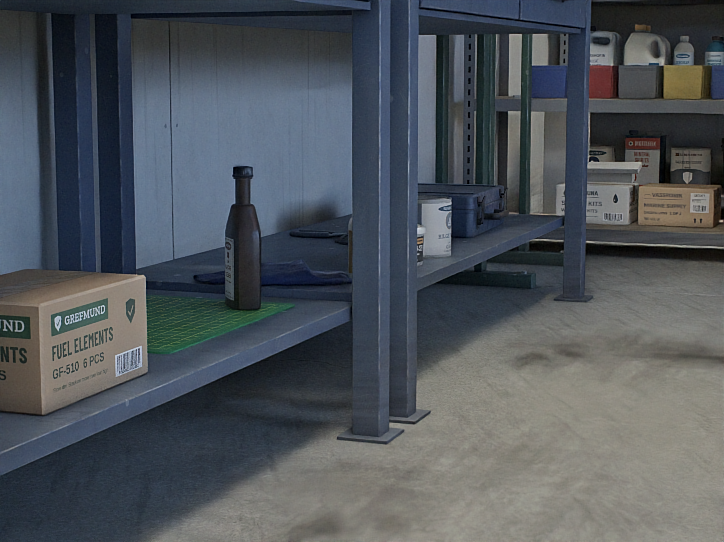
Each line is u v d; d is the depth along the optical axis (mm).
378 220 2349
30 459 1527
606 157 6177
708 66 4777
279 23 2968
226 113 3270
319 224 3667
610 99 4641
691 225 4751
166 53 2995
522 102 4521
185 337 2097
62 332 1656
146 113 2929
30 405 1633
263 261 2955
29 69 2533
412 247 2511
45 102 2585
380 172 2339
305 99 3693
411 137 2476
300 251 3119
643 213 4805
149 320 2240
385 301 2393
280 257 3019
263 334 2137
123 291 1787
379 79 2317
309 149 3735
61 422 1602
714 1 6255
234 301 2328
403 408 2535
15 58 2492
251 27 3371
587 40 3772
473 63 4782
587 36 3769
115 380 1779
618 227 4751
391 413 2544
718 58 5921
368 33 2313
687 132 6377
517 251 4598
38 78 2560
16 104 2501
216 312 2314
